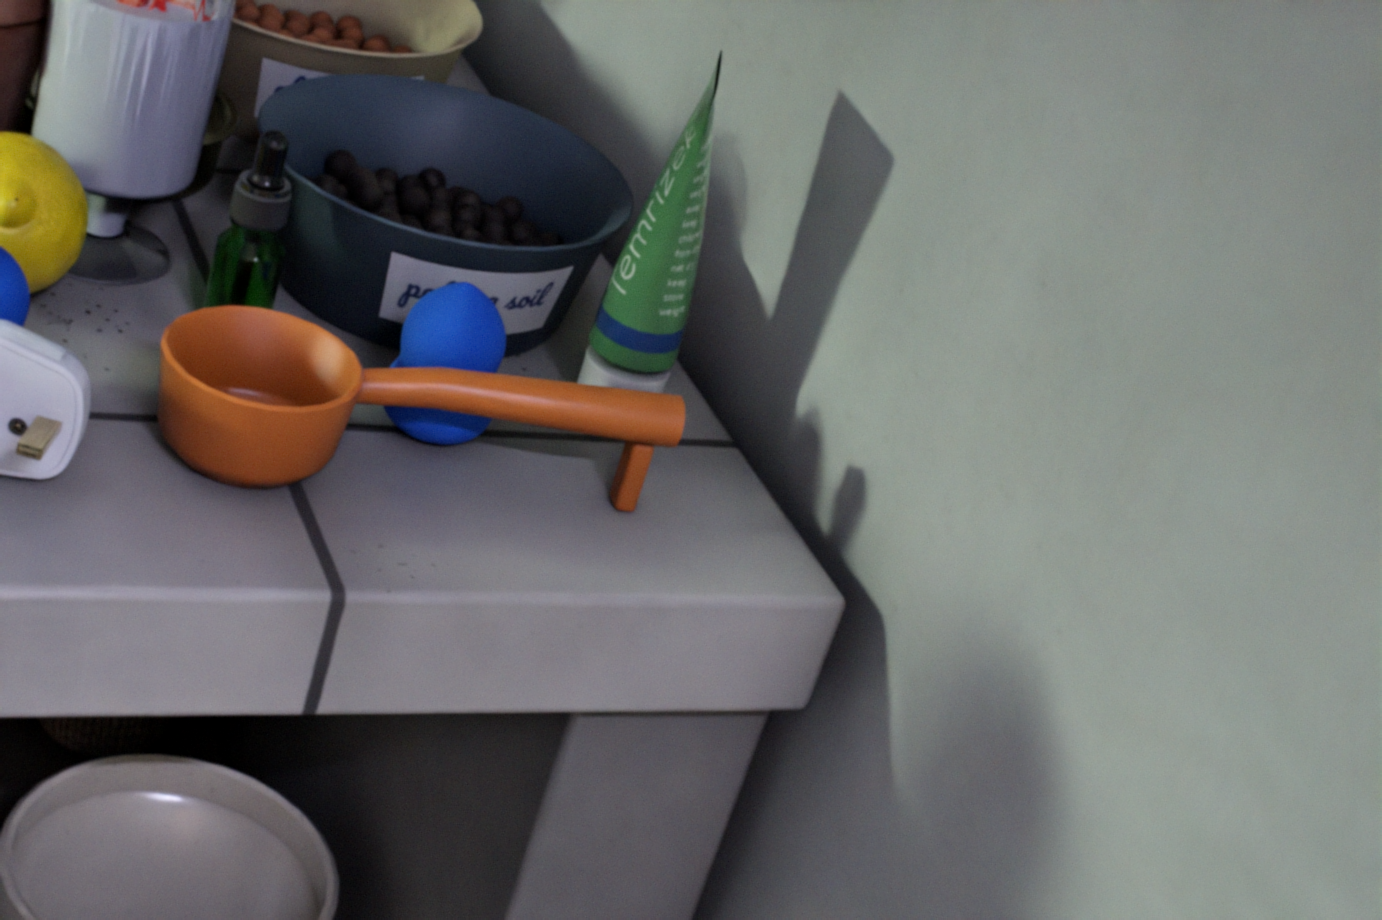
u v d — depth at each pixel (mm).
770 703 816
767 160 903
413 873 952
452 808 916
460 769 911
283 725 1122
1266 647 632
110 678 714
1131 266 694
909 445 800
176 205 934
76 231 809
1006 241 754
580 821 845
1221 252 657
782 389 883
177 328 769
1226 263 655
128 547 719
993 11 767
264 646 728
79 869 1006
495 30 1170
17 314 746
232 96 994
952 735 767
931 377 790
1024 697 732
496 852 873
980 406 762
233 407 737
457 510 788
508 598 752
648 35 1007
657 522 815
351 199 937
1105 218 707
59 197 798
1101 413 703
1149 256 686
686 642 787
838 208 852
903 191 812
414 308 807
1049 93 736
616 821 851
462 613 747
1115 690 691
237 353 796
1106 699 694
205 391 738
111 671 713
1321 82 624
